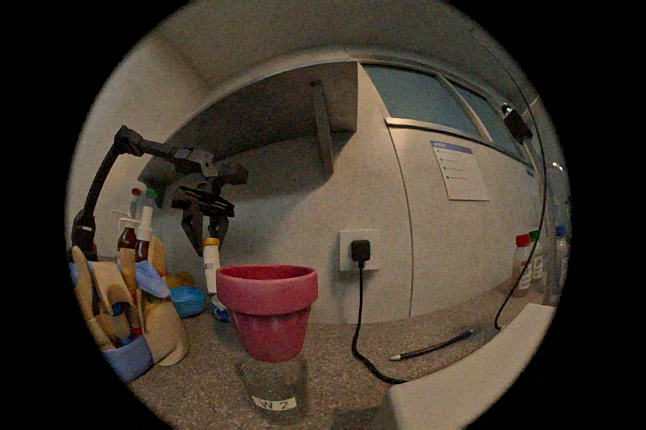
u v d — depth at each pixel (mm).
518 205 187
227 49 470
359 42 554
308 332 207
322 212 338
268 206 368
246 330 115
